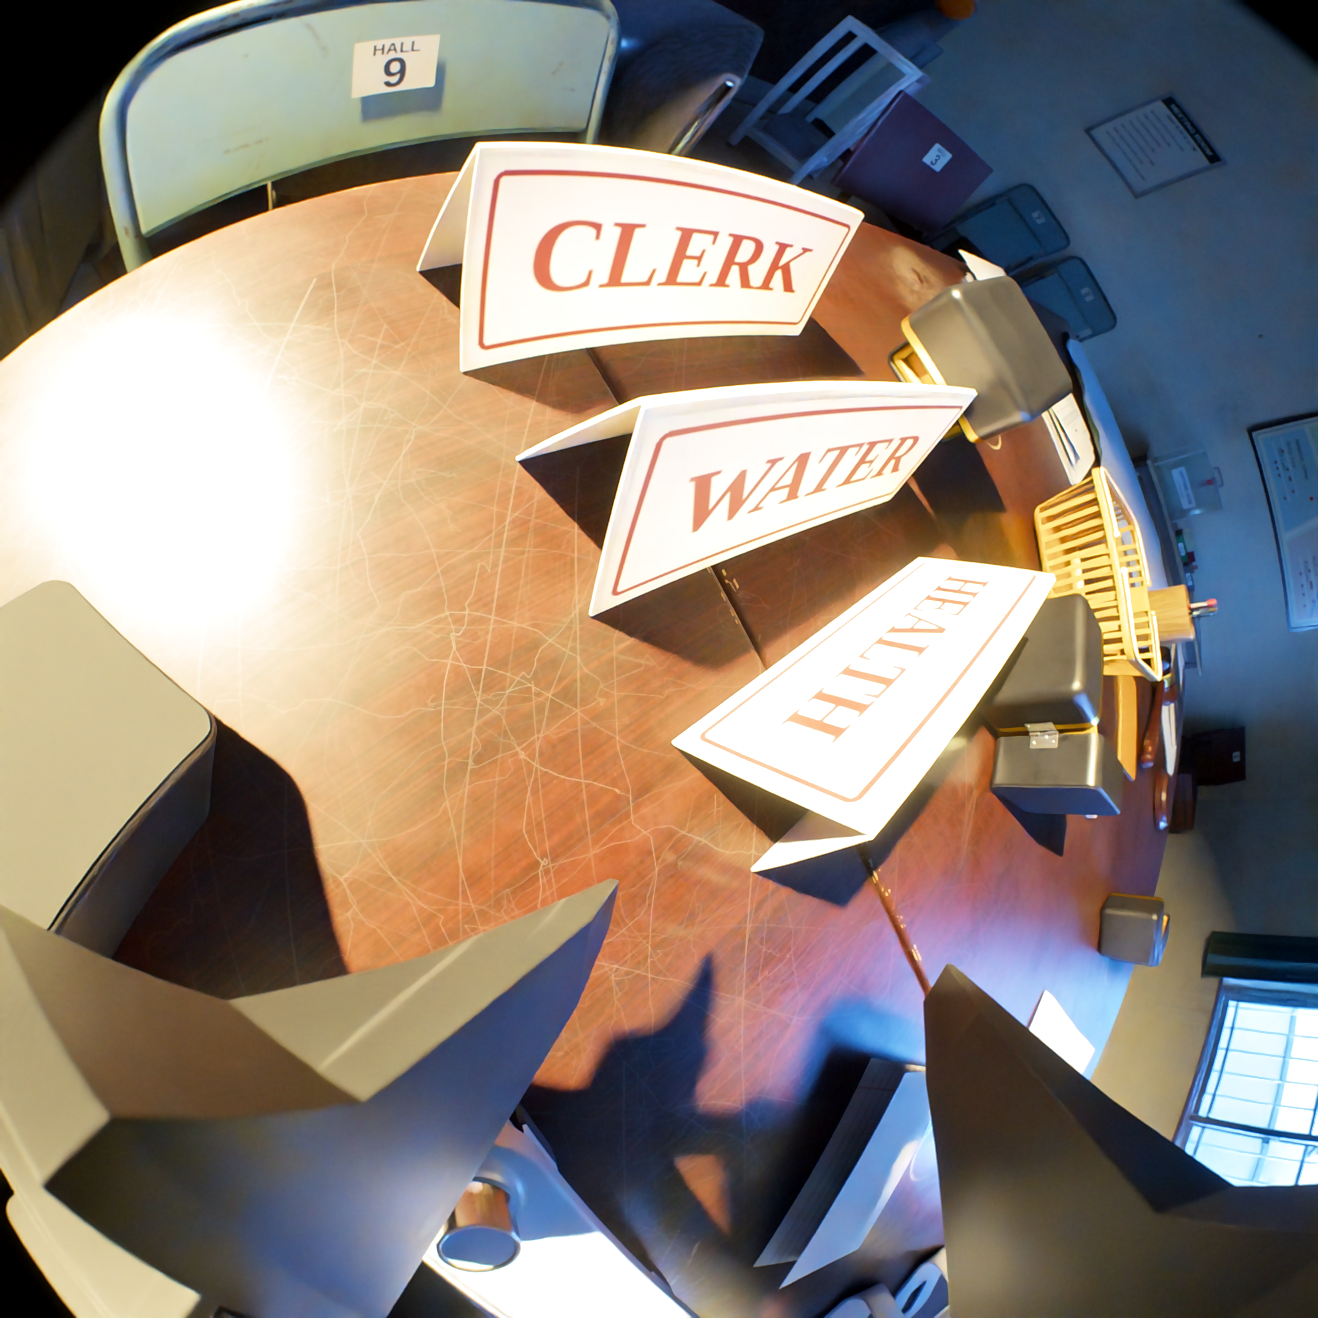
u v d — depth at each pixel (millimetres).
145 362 64
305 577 109
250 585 99
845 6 694
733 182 116
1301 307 736
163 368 70
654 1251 147
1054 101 849
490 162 70
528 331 135
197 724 74
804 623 210
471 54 123
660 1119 157
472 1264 53
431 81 129
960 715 144
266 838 100
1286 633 1650
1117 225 1186
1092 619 242
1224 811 2291
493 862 136
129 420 66
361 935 112
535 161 77
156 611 81
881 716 153
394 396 121
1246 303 965
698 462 119
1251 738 2059
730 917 181
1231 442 1453
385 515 122
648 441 100
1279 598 1612
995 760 293
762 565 200
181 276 63
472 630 137
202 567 89
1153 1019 1655
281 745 104
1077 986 421
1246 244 756
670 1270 149
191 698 75
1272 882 1677
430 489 129
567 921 62
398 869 121
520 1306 66
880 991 228
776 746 154
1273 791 2026
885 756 137
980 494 324
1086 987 444
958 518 299
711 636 184
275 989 95
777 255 162
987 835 292
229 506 93
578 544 157
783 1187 188
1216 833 2222
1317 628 1466
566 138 415
